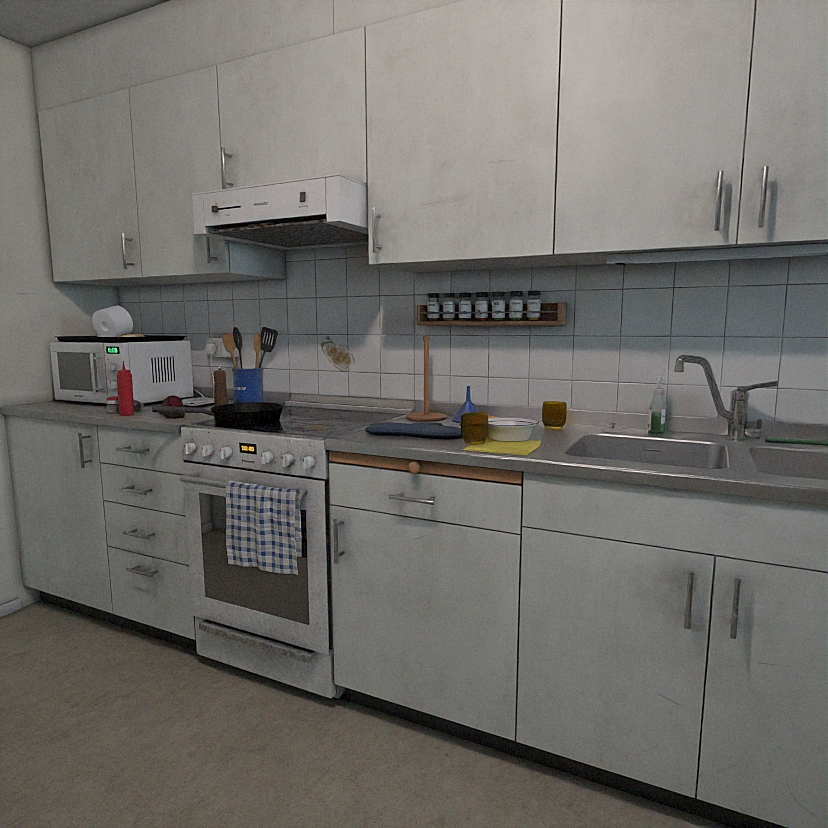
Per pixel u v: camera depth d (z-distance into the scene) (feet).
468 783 5.286
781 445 5.450
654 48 4.813
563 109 5.186
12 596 8.477
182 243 7.386
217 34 6.760
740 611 4.353
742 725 4.457
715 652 4.471
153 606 7.336
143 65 7.319
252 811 4.986
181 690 6.643
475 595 5.313
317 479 5.986
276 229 6.370
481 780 5.320
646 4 4.795
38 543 8.259
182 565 6.995
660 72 4.817
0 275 8.053
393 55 5.814
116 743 5.801
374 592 5.805
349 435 5.991
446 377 7.264
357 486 5.721
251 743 5.798
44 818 4.919
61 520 7.943
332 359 7.969
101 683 6.776
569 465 4.720
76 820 4.899
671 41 4.753
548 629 5.046
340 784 5.277
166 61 7.147
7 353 8.200
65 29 7.686
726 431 5.959
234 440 6.302
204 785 5.269
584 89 5.088
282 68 6.395
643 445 5.865
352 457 5.700
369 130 6.039
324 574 5.991
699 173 4.793
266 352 8.459
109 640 7.702
